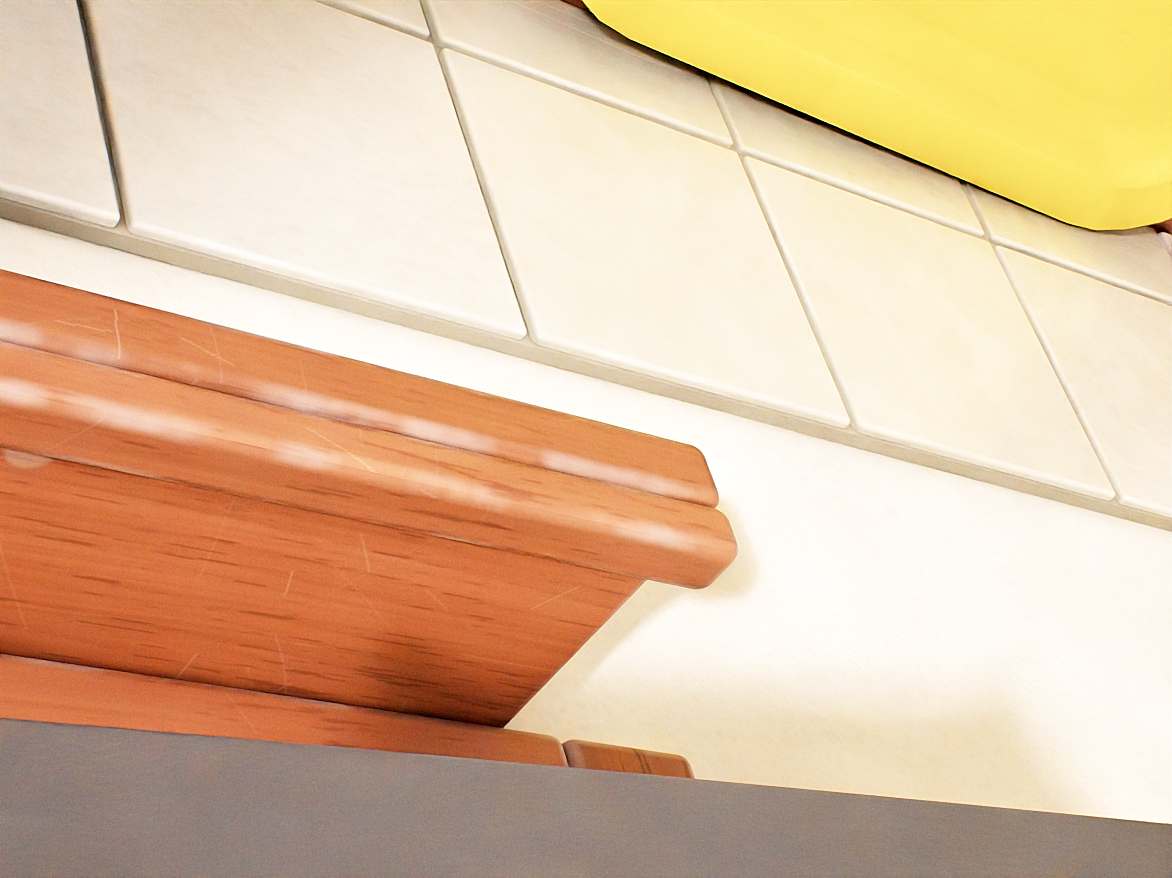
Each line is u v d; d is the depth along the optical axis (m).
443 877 0.089
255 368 0.333
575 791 0.098
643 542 0.366
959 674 0.553
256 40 0.536
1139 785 0.568
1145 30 0.705
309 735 0.384
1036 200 0.726
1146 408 0.690
